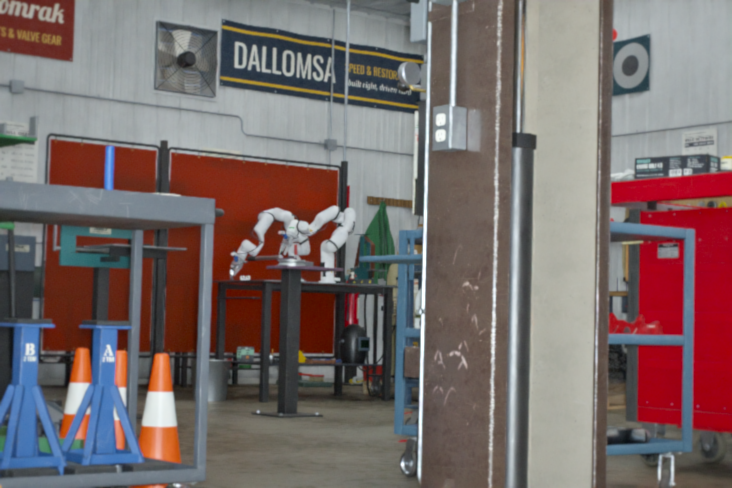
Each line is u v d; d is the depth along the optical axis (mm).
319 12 13300
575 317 3737
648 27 11964
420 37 3928
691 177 5202
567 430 3737
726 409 5439
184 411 8571
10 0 11371
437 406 3577
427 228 3652
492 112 3472
